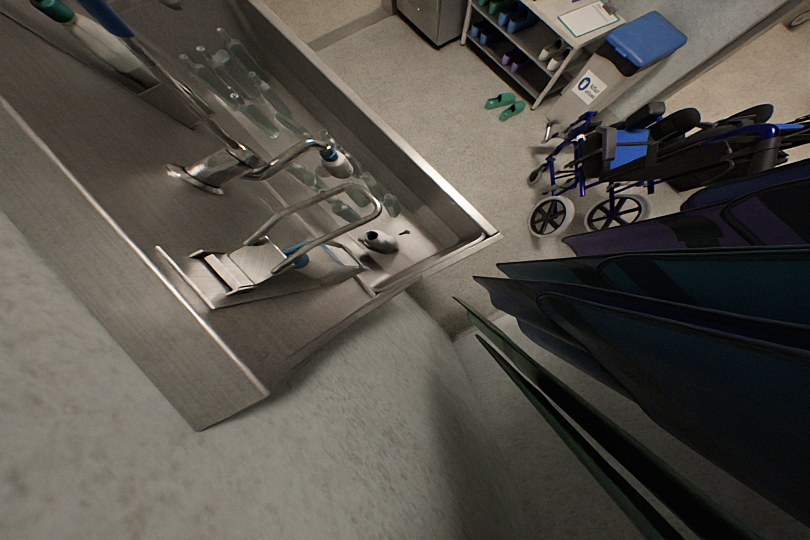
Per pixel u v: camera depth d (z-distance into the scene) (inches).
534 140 58.47
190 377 5.48
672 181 55.92
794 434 5.66
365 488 7.78
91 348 5.20
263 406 7.23
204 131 19.12
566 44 47.05
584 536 13.50
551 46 47.87
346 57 60.52
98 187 6.28
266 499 5.54
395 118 59.28
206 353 5.51
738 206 13.35
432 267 19.78
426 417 15.05
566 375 26.01
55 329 4.99
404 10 57.47
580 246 29.83
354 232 30.89
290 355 7.01
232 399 5.43
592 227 54.51
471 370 36.72
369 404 11.46
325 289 13.15
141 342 5.54
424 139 58.83
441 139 58.77
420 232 30.79
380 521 7.30
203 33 26.38
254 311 7.27
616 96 48.42
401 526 7.73
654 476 6.07
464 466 13.99
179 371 5.49
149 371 5.50
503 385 29.59
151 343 5.54
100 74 11.94
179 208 8.37
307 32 61.11
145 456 4.60
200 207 9.53
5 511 3.23
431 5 50.39
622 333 8.33
